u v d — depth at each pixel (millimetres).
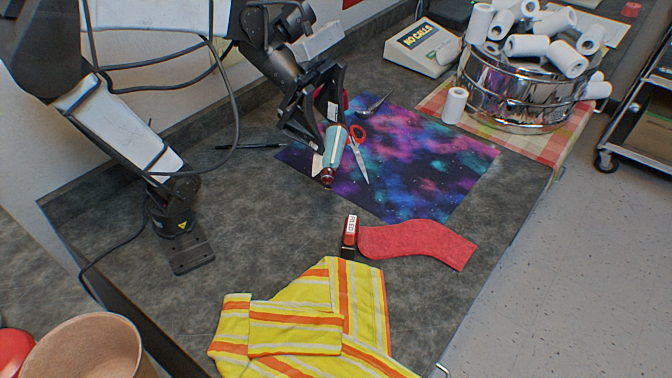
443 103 1066
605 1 1603
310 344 580
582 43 920
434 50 1191
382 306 657
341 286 677
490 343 1405
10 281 471
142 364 334
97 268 685
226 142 921
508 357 1375
